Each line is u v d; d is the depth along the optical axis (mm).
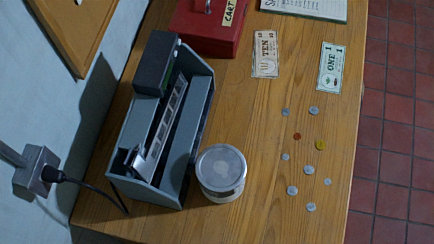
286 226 916
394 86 1899
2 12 564
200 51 1099
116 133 1020
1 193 651
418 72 1929
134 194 882
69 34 749
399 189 1695
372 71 1935
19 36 620
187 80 1036
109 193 958
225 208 937
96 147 1006
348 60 1091
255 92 1057
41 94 724
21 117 674
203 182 838
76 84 855
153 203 929
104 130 1025
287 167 973
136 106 832
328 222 917
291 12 1147
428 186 1695
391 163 1744
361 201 1680
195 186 960
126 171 878
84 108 917
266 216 927
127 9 1040
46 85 735
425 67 1940
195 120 940
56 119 799
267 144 999
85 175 978
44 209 813
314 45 1113
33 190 687
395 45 1995
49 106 762
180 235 914
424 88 1892
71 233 968
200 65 952
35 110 715
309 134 1006
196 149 985
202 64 946
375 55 1973
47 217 832
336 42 1116
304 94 1052
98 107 994
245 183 960
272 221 922
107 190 961
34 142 732
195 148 986
